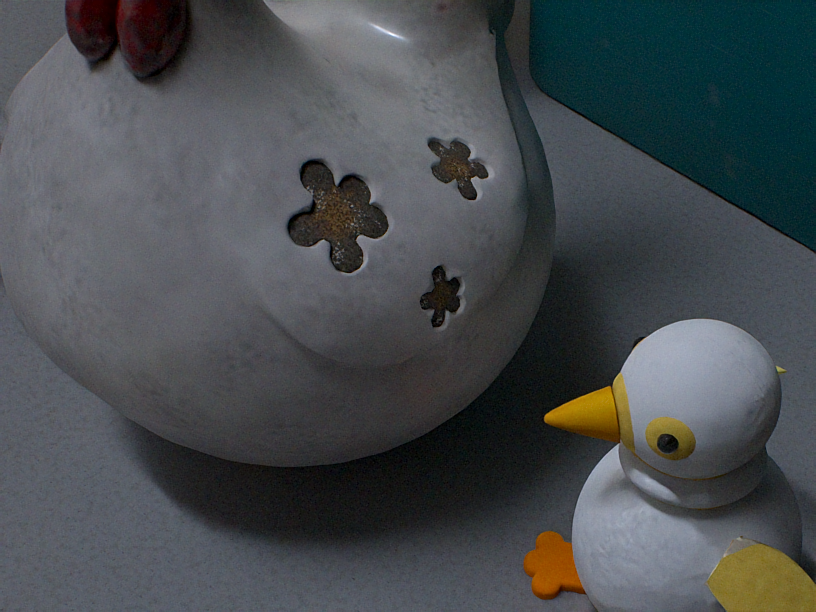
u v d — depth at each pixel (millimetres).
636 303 605
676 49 629
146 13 375
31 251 424
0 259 452
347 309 410
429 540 504
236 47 397
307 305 406
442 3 456
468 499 519
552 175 669
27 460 518
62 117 406
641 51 646
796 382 577
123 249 403
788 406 566
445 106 451
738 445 391
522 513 516
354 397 435
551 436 545
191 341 412
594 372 573
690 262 628
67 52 409
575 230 639
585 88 690
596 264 623
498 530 509
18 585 477
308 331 410
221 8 393
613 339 588
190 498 510
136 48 381
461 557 499
